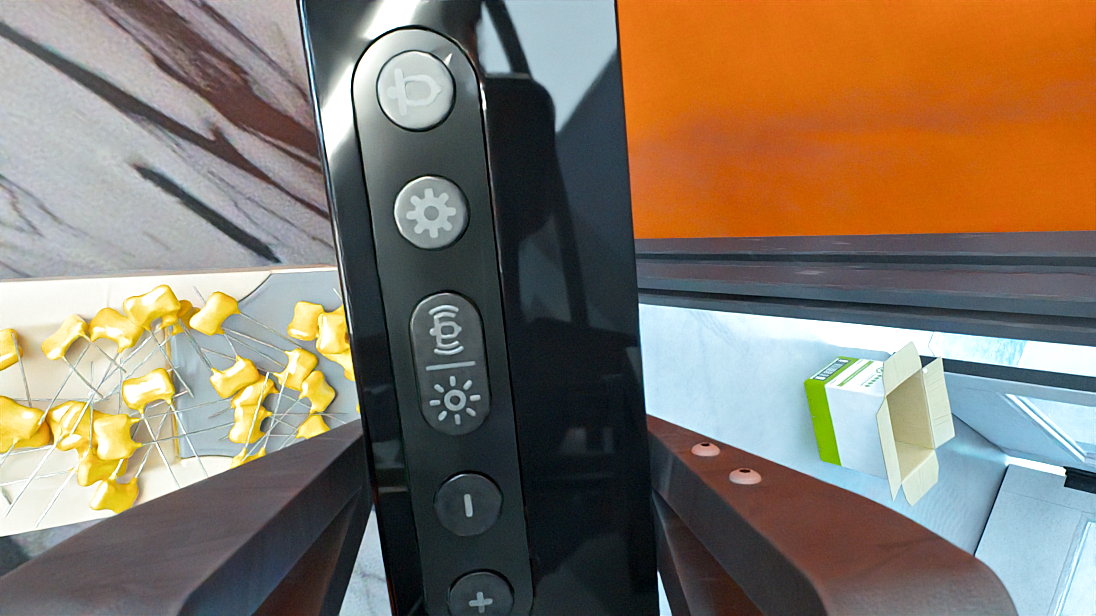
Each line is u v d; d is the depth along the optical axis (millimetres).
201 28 468
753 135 418
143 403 240
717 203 522
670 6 373
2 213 417
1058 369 2985
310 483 100
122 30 444
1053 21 266
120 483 240
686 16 372
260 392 262
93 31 436
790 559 77
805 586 73
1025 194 360
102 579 71
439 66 102
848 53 328
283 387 264
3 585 69
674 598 117
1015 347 2749
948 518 2553
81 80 434
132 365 249
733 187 492
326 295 277
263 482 99
